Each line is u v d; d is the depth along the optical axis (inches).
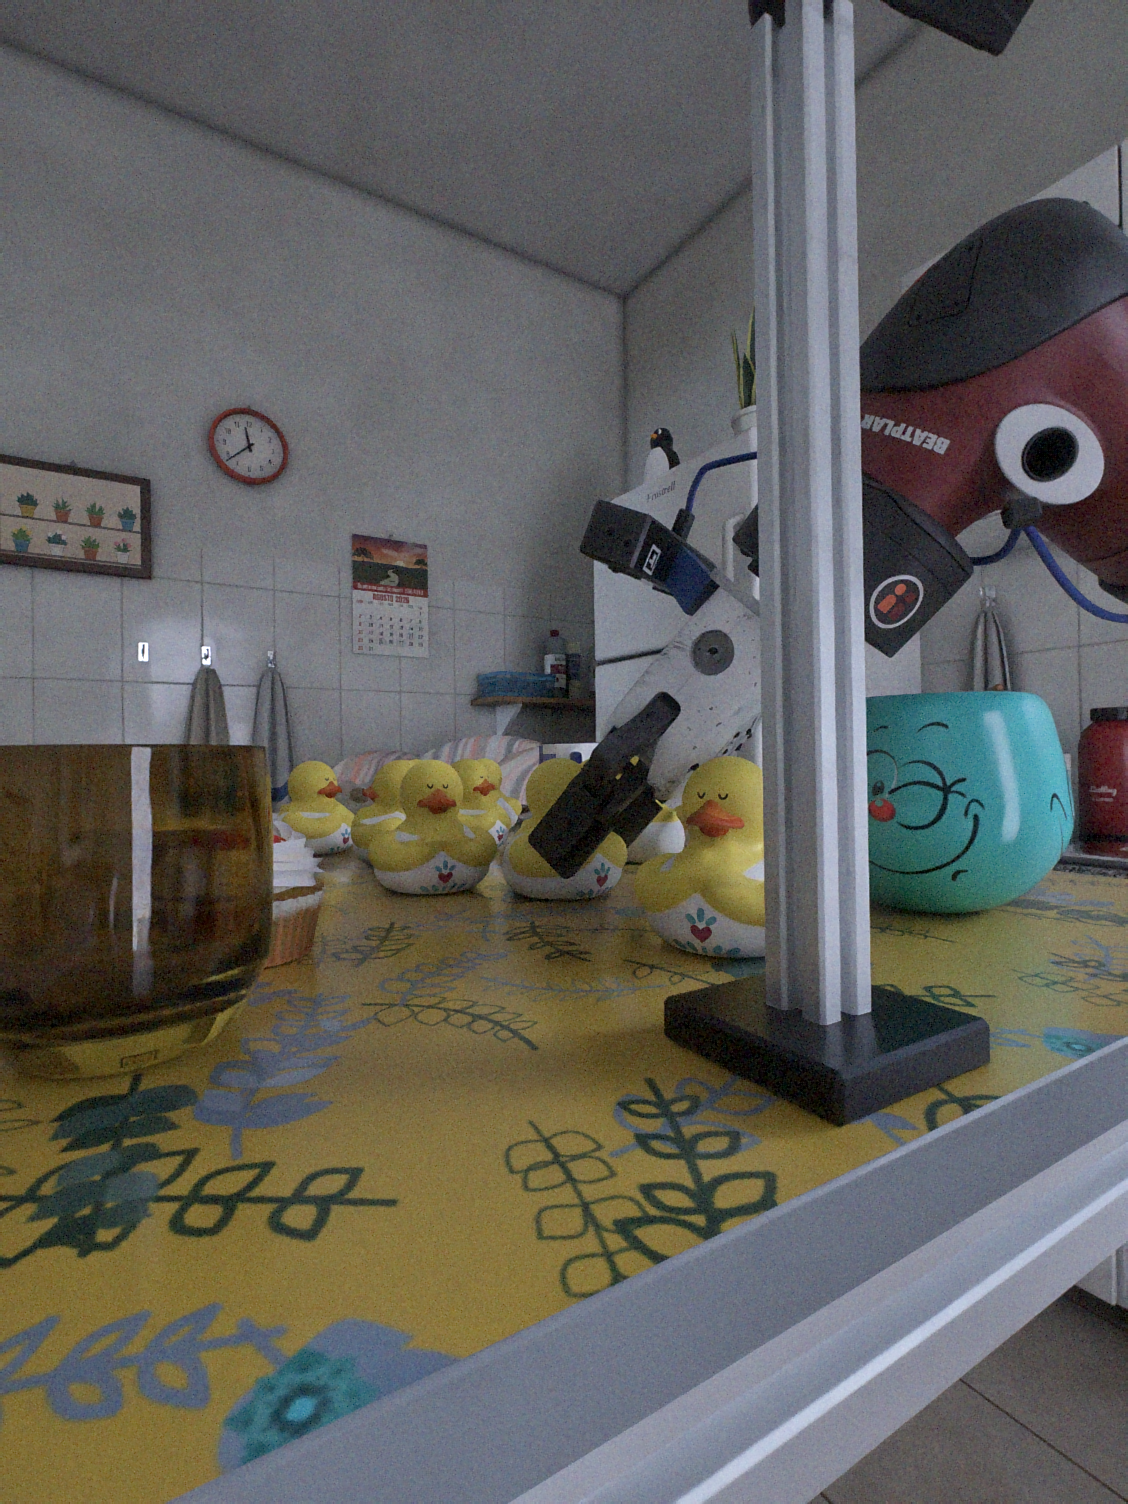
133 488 77.67
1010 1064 7.17
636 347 112.10
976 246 11.03
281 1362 3.74
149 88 78.02
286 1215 4.94
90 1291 4.26
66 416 75.18
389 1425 3.54
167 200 80.54
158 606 79.42
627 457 114.24
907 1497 37.15
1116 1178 8.77
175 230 80.92
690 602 14.40
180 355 80.98
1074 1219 8.04
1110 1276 45.13
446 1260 4.48
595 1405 4.17
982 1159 6.31
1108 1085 7.58
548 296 107.48
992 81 66.59
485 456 101.40
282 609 86.42
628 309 113.78
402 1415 3.57
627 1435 4.76
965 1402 42.53
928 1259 6.53
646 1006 8.96
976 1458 39.15
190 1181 5.36
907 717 12.91
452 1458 3.71
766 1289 4.91
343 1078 7.06
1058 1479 37.96
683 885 10.89
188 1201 5.12
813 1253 5.16
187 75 76.60
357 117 81.89
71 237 75.66
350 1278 4.34
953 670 70.03
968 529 58.63
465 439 99.78
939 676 71.23
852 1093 6.02
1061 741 62.08
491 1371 3.83
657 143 85.92
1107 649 59.16
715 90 79.16
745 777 11.35
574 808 14.16
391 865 16.07
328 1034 8.19
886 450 11.59
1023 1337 47.18
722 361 96.31
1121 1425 40.95
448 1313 4.05
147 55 74.37
